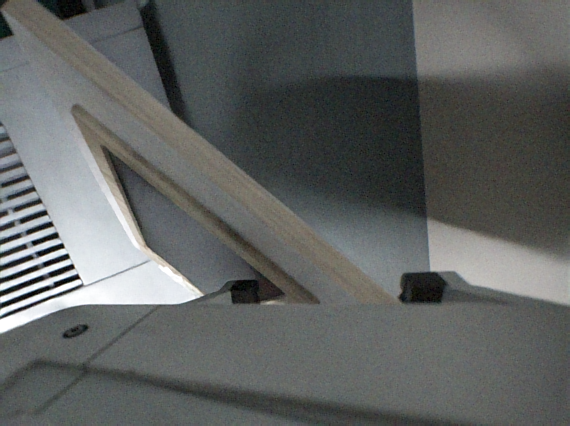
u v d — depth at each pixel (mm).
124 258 414
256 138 254
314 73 163
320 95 165
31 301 406
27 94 340
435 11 100
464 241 120
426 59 108
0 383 66
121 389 58
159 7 360
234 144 303
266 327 64
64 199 378
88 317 94
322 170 187
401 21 111
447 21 98
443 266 133
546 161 88
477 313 52
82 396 58
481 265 117
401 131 128
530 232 98
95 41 339
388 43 119
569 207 87
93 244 400
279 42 180
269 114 220
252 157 275
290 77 183
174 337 69
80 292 415
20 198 369
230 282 126
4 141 372
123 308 95
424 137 119
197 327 71
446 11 97
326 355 50
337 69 147
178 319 78
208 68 292
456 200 117
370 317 59
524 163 93
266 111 223
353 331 55
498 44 88
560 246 93
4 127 368
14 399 62
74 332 84
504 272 110
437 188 122
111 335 77
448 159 114
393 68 121
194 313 79
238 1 203
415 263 147
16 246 390
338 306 67
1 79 331
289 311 68
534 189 93
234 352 57
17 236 406
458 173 112
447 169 116
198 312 79
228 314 74
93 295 420
